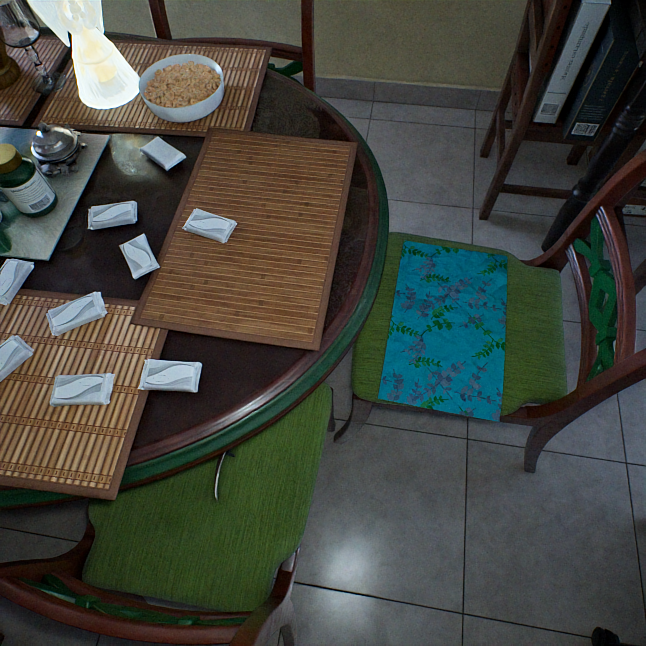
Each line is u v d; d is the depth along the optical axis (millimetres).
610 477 1361
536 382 1011
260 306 771
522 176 1911
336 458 1406
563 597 1226
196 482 926
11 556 1304
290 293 782
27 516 1352
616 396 1473
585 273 1040
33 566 745
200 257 821
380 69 2016
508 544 1287
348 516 1330
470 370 1023
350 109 2126
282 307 770
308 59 1235
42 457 665
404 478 1374
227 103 1008
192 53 1093
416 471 1382
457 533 1302
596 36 1227
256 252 823
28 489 664
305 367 734
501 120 1726
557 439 1416
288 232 841
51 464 661
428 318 1082
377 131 2054
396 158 1976
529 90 1337
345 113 2114
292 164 919
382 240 860
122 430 681
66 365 731
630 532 1293
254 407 706
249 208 870
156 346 742
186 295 784
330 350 753
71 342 749
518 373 1020
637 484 1350
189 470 937
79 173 917
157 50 1102
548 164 1938
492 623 1203
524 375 1018
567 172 1915
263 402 710
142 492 922
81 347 745
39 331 760
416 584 1248
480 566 1264
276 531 888
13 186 795
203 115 967
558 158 1952
